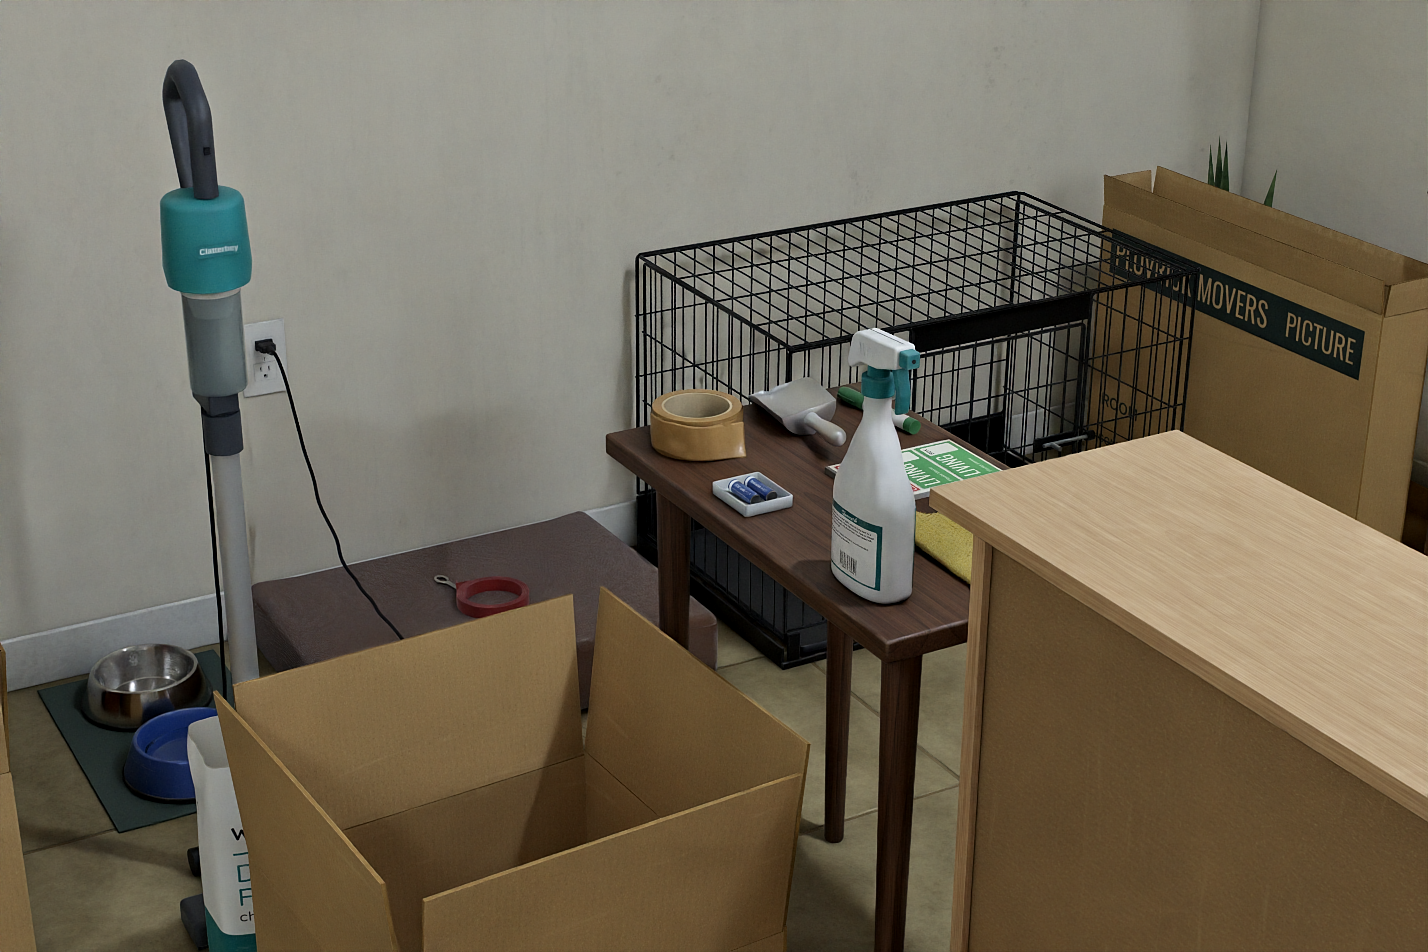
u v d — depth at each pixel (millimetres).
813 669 3358
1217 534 1916
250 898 2465
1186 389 3569
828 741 2859
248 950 2491
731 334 3666
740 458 2525
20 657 3270
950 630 2151
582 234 3500
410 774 2399
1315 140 3978
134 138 3088
